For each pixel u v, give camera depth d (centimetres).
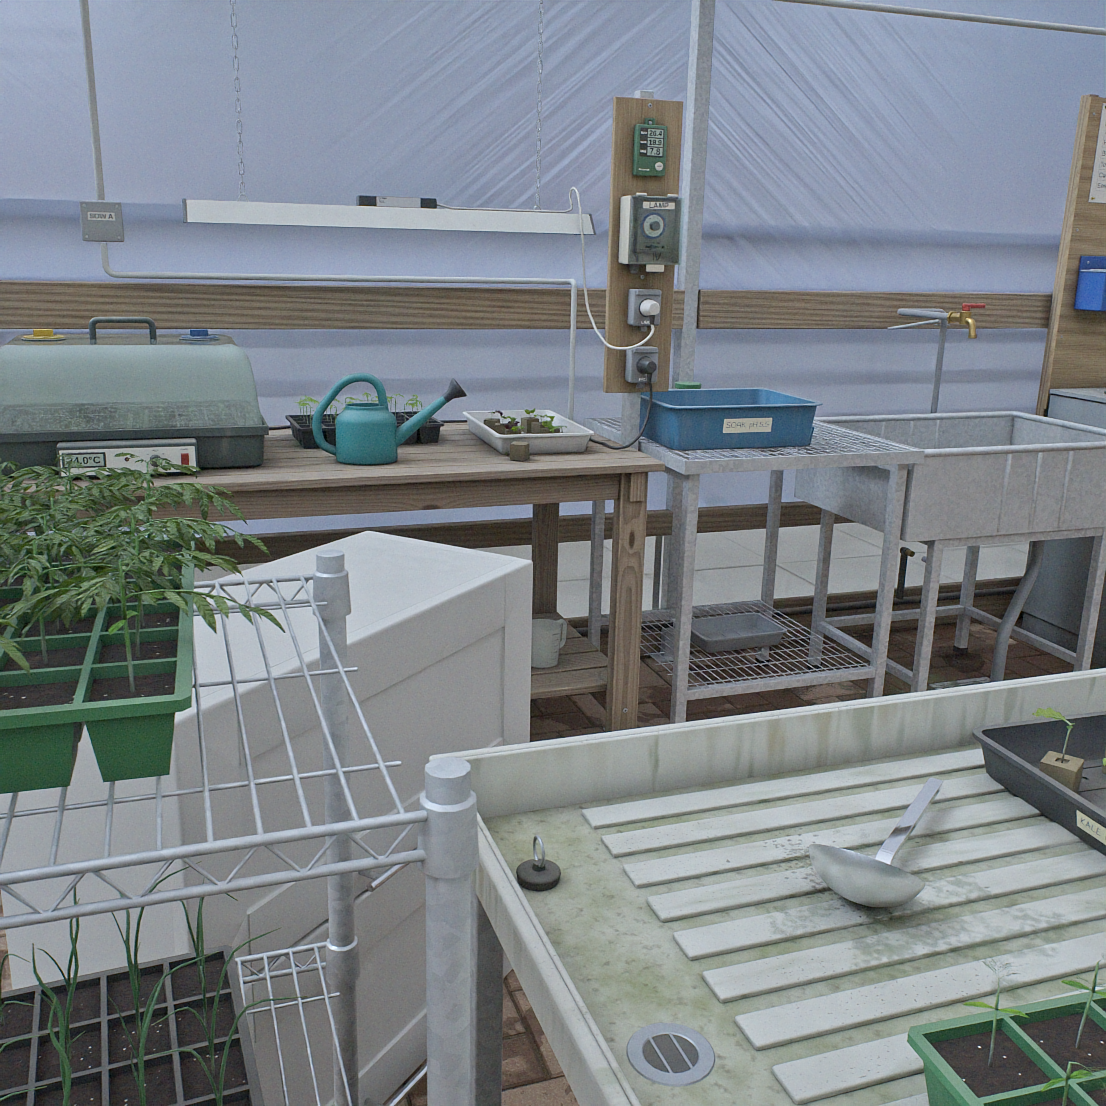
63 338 229.9
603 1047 69.5
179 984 95.1
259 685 128.9
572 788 113.0
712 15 304.6
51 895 137.3
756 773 120.4
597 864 102.6
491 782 109.6
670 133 254.1
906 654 361.6
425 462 243.2
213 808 125.2
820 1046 79.8
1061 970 88.3
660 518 338.0
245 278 277.2
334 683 99.6
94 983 94.7
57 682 62.1
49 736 57.8
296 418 267.3
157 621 72.3
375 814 154.5
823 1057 78.1
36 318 266.8
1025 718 131.8
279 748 134.6
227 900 129.6
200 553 67.4
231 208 235.7
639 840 106.0
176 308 276.7
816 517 357.0
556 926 93.1
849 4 314.9
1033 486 289.7
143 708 57.9
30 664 64.6
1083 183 351.3
